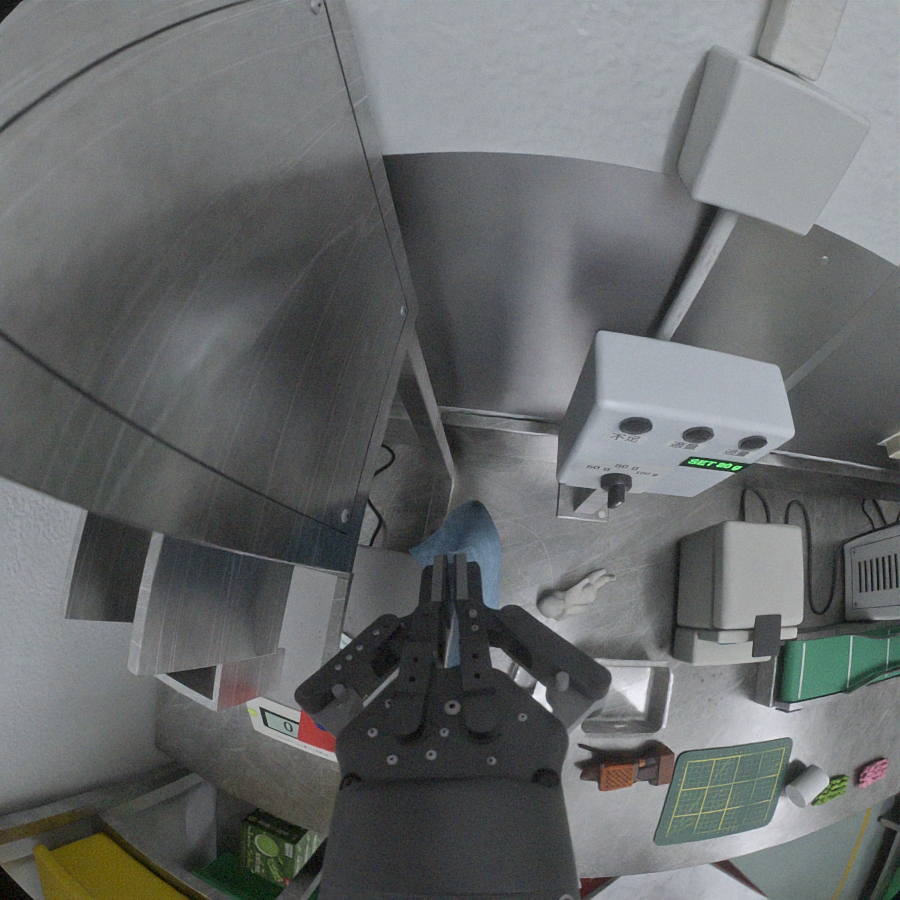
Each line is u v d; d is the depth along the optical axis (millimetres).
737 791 322
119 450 58
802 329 232
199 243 69
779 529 364
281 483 125
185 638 133
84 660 333
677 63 102
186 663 131
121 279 51
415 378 297
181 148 53
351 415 179
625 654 446
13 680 201
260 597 198
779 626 316
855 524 462
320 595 408
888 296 161
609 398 203
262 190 85
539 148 170
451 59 126
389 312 210
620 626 463
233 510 99
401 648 154
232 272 84
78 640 331
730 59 76
